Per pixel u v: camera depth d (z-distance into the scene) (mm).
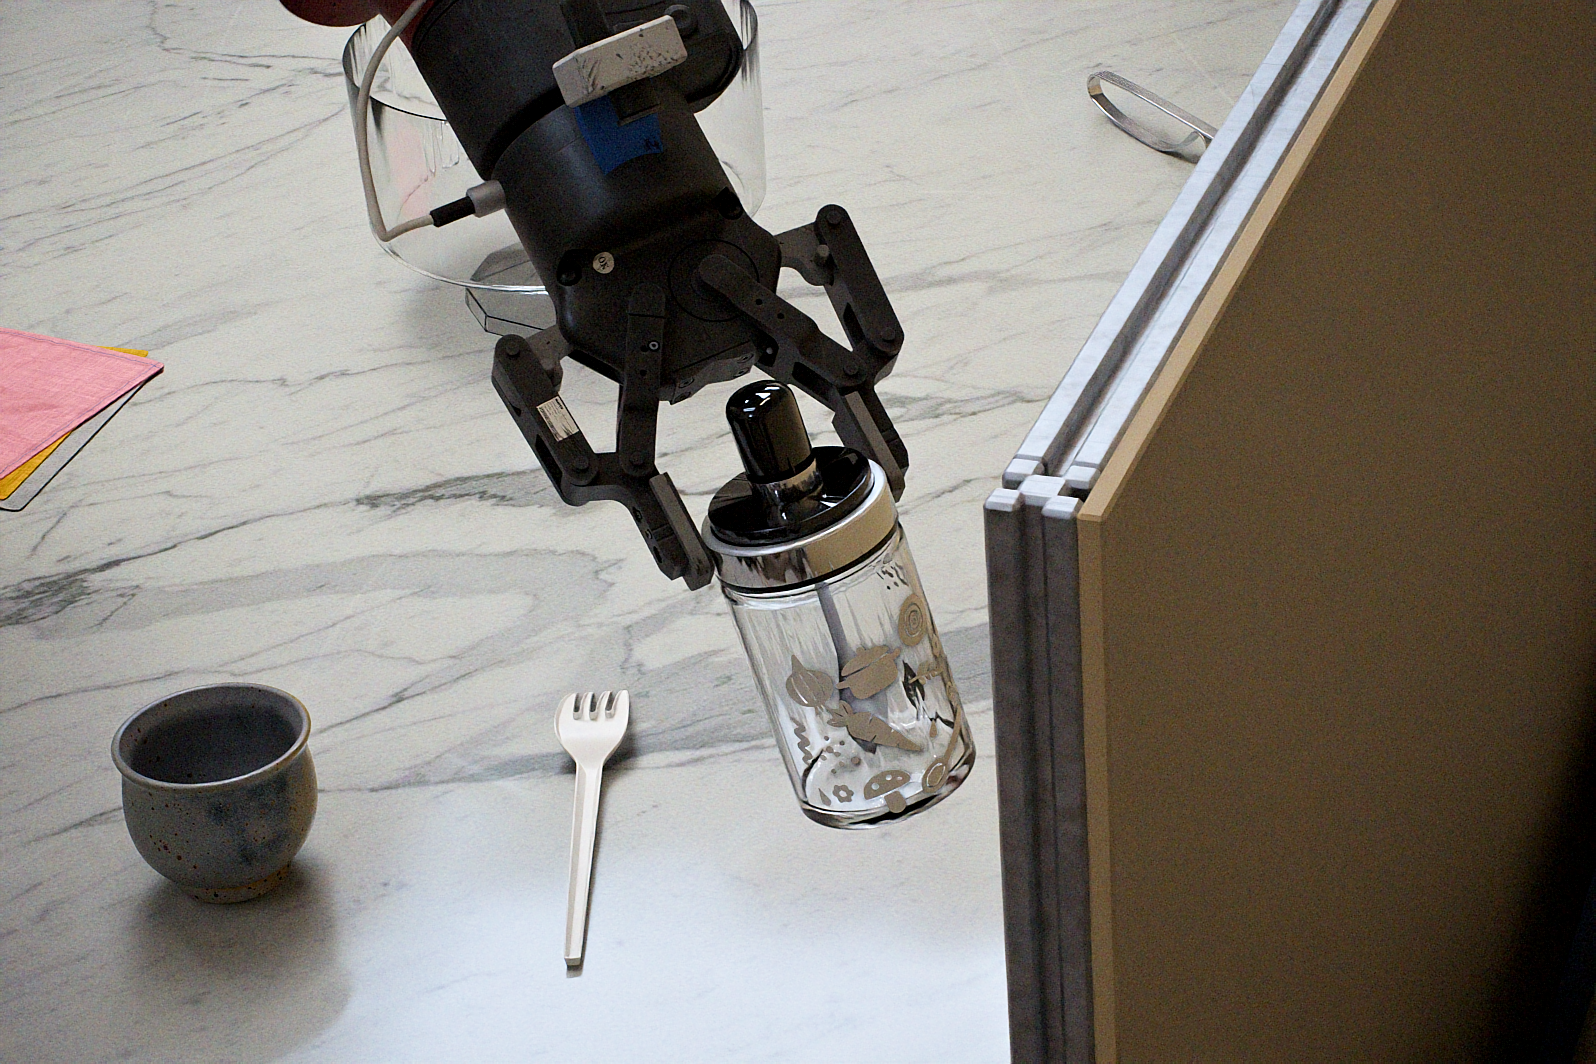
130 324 2148
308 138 2366
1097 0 2476
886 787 1223
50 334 2144
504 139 1249
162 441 2019
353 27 2526
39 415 2046
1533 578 1297
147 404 2059
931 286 2119
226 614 1853
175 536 1926
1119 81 2276
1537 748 1364
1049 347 2043
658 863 1638
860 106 2350
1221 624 830
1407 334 1004
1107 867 764
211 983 1584
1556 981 1510
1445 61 1007
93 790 1721
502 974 1575
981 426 1969
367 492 1953
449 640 1816
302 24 2538
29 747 1758
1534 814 1380
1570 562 1386
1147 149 2262
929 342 2058
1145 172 2234
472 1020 1549
